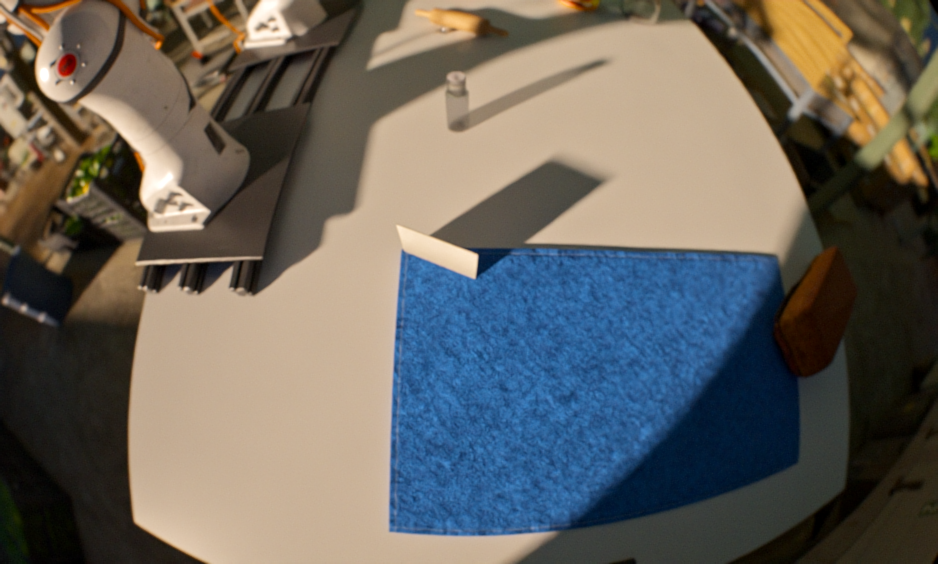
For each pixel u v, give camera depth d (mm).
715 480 310
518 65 567
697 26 1890
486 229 441
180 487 321
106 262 1441
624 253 421
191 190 372
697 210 450
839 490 254
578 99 531
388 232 444
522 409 360
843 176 768
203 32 2483
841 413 310
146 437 343
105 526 855
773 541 399
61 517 729
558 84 546
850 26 1560
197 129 335
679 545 287
